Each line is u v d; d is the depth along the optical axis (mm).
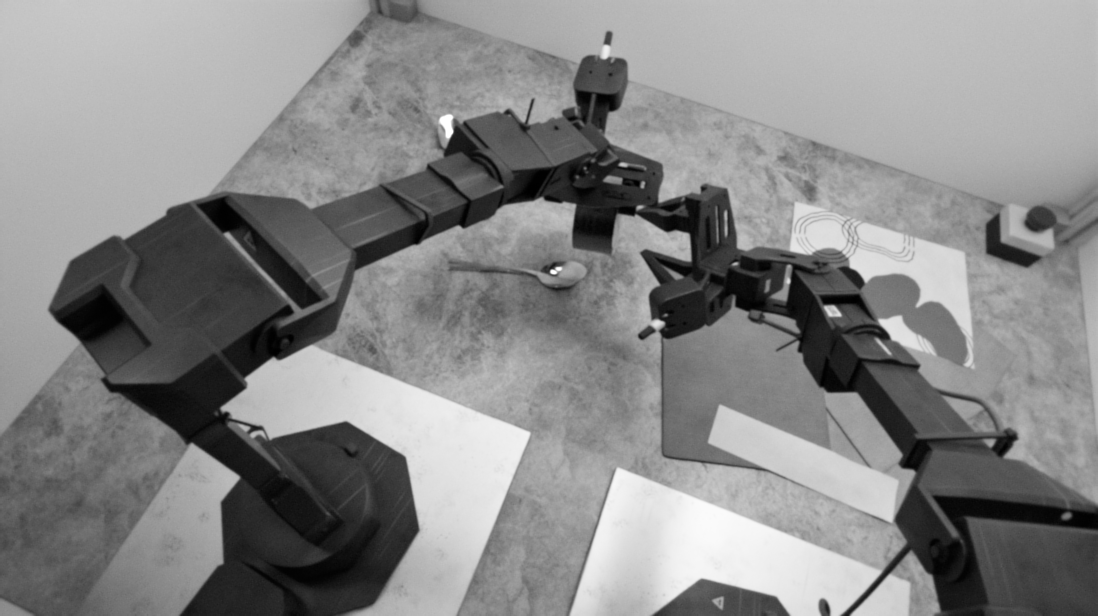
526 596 654
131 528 652
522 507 700
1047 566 267
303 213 345
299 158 925
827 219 952
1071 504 304
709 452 748
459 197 410
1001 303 906
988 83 858
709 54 980
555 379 782
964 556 271
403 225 374
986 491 303
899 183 1011
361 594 623
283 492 492
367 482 623
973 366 842
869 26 855
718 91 1030
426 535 665
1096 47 772
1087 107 834
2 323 640
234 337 283
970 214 991
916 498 302
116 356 289
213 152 854
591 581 657
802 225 941
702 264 595
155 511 652
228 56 815
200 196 861
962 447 343
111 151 694
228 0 779
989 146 933
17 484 663
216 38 783
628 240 902
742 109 1041
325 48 1018
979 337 868
